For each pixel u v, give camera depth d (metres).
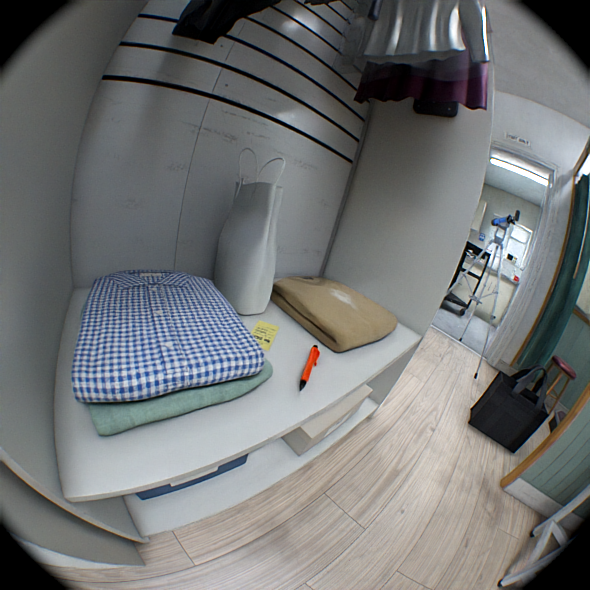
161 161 0.411
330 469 0.594
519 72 0.526
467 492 0.476
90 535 0.088
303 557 0.303
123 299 0.299
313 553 0.317
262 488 0.426
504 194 2.874
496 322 2.959
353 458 0.646
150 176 0.412
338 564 0.283
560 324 0.863
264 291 0.521
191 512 0.311
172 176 0.447
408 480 0.564
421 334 0.685
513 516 0.274
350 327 0.484
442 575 0.170
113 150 0.322
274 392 0.334
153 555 0.196
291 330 0.520
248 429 0.259
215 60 0.332
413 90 0.404
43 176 0.138
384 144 0.703
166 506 0.300
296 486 0.517
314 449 0.575
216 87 0.382
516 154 1.148
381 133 0.702
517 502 0.333
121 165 0.353
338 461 0.628
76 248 0.359
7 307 0.088
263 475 0.462
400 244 0.721
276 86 0.465
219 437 0.235
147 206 0.442
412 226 0.681
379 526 0.400
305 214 0.775
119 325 0.245
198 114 0.401
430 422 0.857
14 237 0.097
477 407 0.897
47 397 0.143
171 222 0.502
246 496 0.395
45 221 0.179
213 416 0.261
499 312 2.873
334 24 0.392
